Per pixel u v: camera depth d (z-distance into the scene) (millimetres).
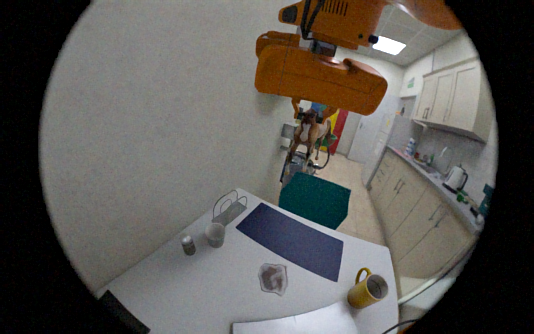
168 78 223
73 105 87
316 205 777
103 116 137
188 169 351
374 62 2841
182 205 360
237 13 290
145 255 251
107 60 113
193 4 186
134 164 210
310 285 284
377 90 161
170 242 320
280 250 387
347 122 3608
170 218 325
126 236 201
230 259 331
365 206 1762
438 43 1026
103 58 106
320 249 403
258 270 315
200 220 432
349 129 3629
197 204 423
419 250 590
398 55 2162
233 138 503
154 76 196
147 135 223
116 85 142
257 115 606
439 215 557
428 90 1234
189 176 361
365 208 1718
